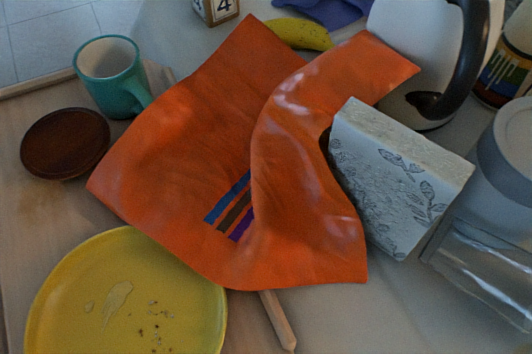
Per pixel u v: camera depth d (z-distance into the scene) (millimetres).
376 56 375
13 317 360
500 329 367
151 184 404
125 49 452
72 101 483
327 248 390
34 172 411
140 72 433
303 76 380
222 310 344
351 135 299
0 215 409
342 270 386
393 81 364
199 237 372
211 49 546
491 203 350
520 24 417
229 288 372
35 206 414
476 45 306
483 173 344
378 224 368
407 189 302
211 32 561
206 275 351
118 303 356
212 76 480
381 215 353
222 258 361
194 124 436
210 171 411
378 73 366
